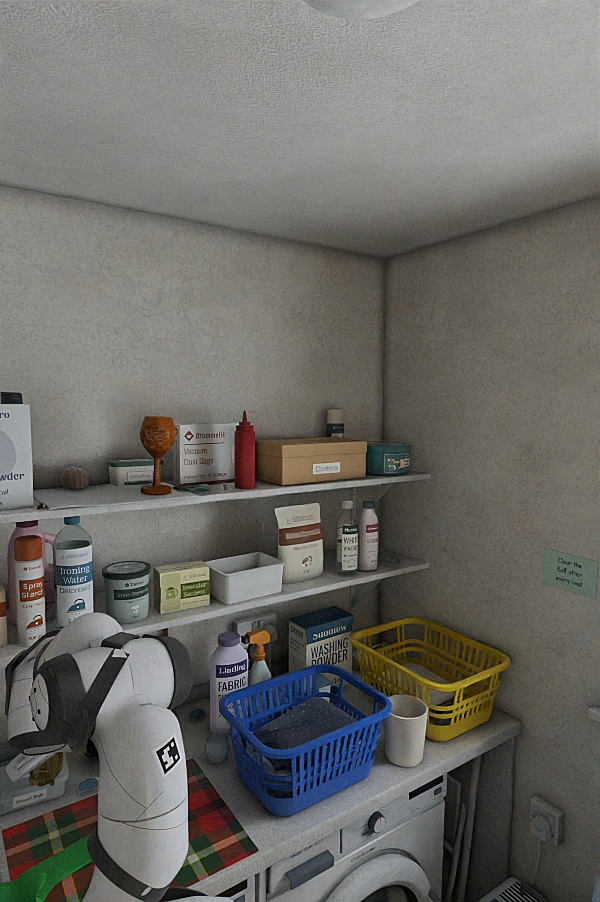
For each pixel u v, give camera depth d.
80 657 0.746
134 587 1.344
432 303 1.873
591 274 1.428
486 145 1.126
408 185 1.341
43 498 1.322
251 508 1.821
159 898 0.674
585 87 0.914
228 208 1.515
